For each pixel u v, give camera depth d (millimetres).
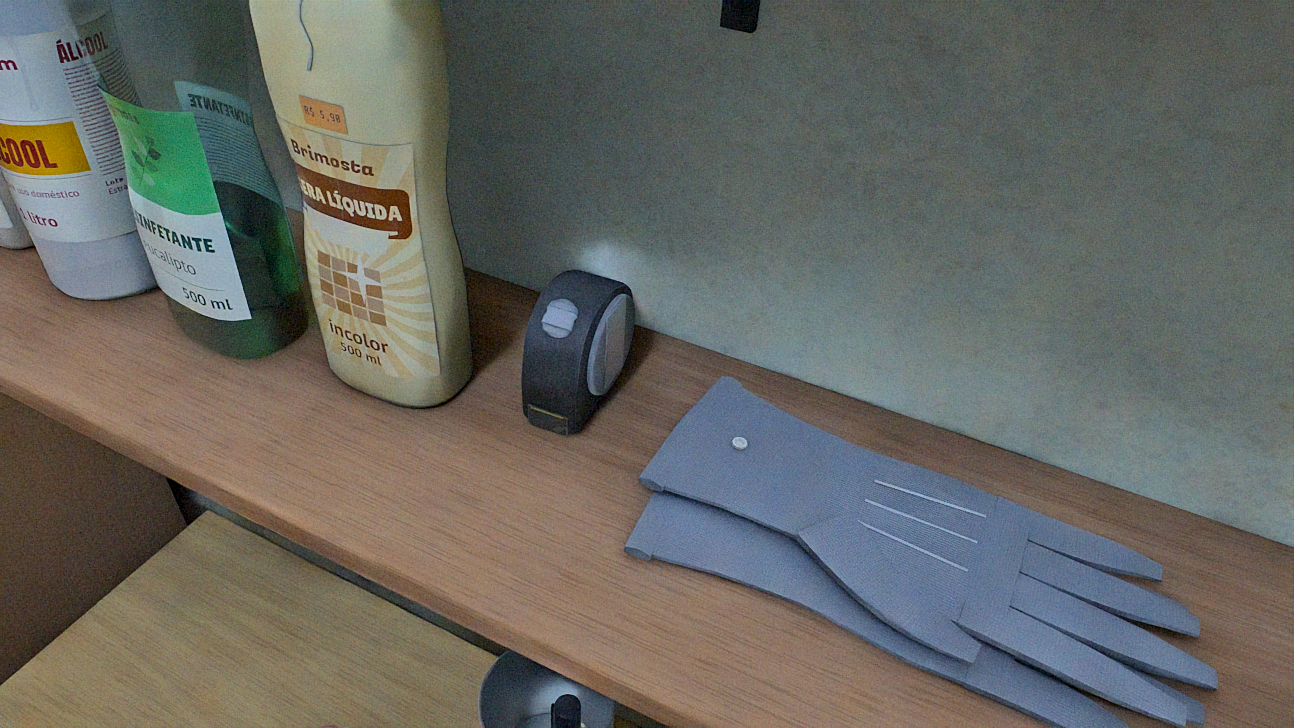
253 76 522
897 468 387
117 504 835
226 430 399
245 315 419
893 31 343
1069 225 355
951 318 405
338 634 754
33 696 687
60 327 451
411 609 858
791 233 417
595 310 386
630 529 368
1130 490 414
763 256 432
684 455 382
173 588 779
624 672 314
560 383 392
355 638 753
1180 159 322
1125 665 323
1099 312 371
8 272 489
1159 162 326
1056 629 325
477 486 382
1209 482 393
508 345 465
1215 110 308
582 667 318
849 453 392
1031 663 314
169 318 464
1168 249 343
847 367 448
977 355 410
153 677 709
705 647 324
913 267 398
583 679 324
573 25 405
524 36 421
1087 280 365
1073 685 318
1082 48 316
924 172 370
